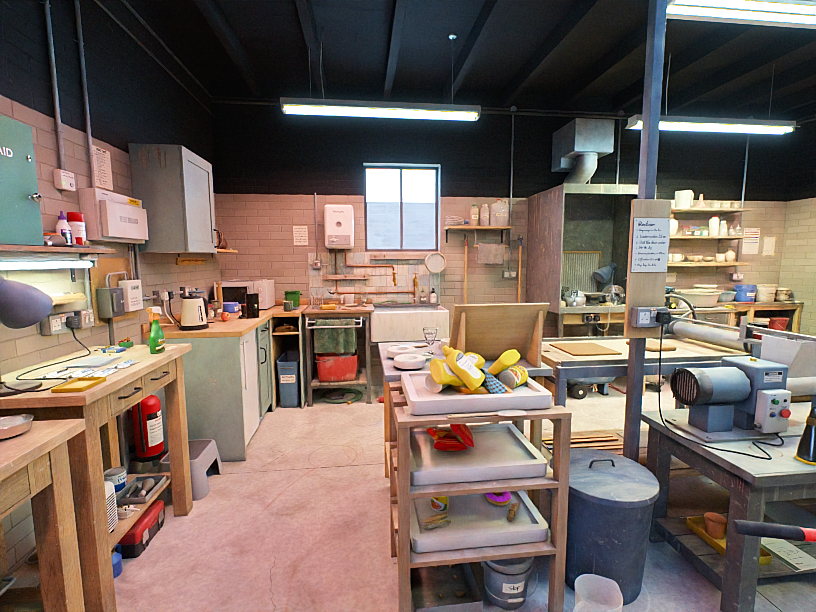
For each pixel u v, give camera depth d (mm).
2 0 1565
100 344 2113
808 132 4367
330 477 2464
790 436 1618
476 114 3092
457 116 3142
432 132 4037
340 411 3539
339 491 2314
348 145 3954
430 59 3414
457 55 3349
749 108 4418
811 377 1669
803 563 1578
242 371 2734
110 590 1457
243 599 1579
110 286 2129
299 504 2193
